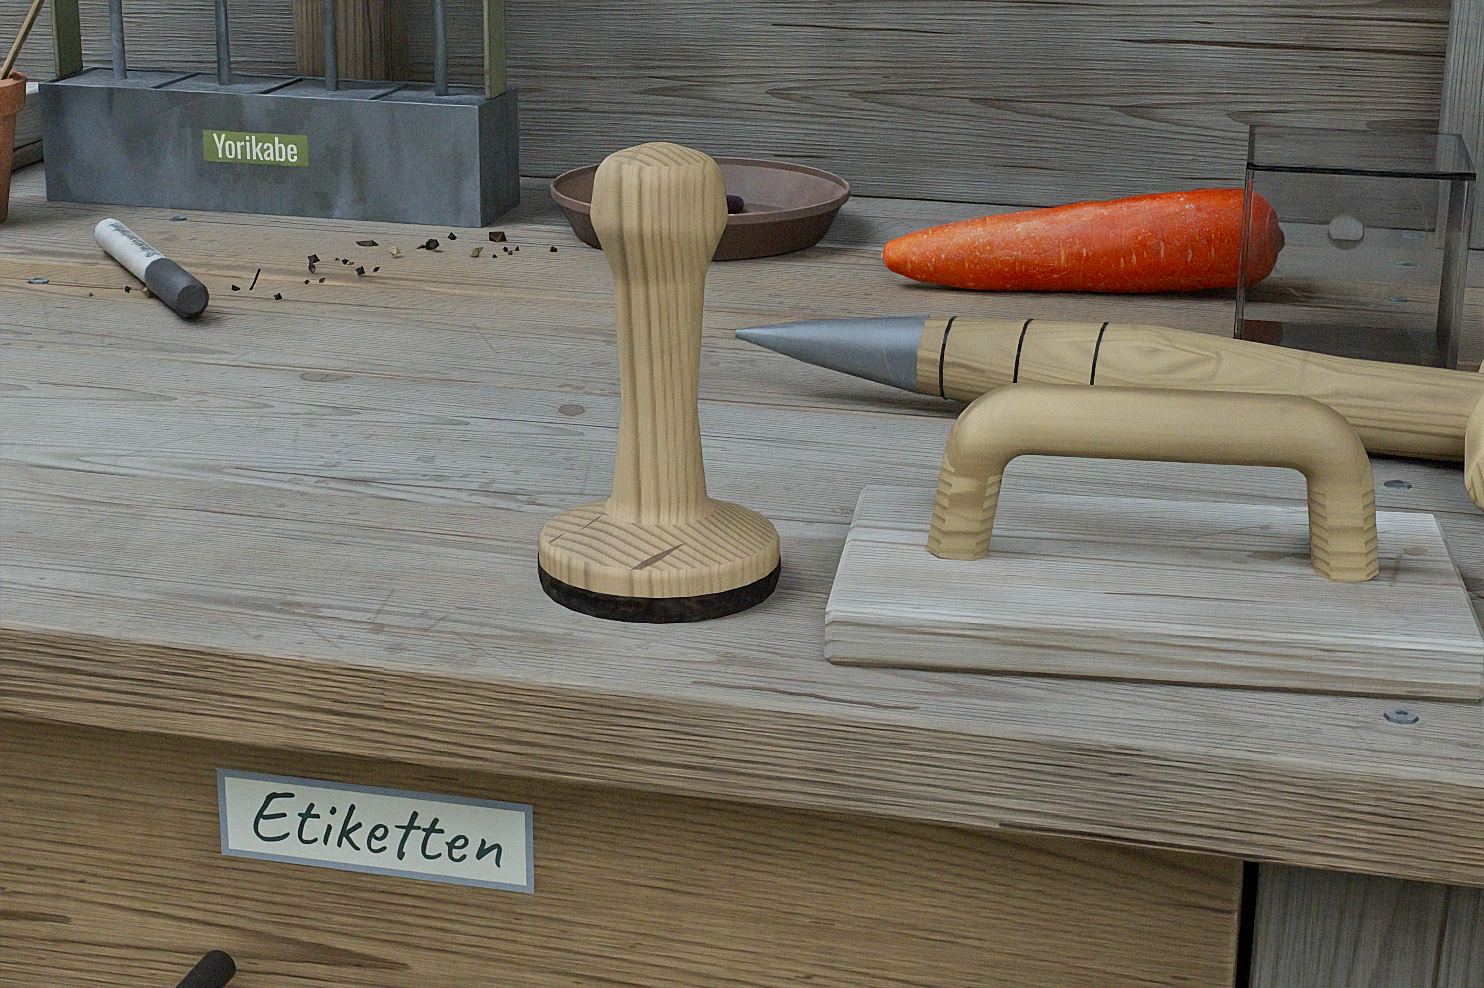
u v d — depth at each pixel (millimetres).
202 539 703
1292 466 630
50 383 853
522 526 717
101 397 837
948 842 631
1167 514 683
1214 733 582
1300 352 787
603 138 1189
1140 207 975
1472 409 763
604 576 643
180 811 683
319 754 667
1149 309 969
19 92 1073
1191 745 576
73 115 1125
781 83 1161
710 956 657
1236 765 573
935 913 638
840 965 649
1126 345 792
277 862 681
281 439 794
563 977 670
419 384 857
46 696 645
